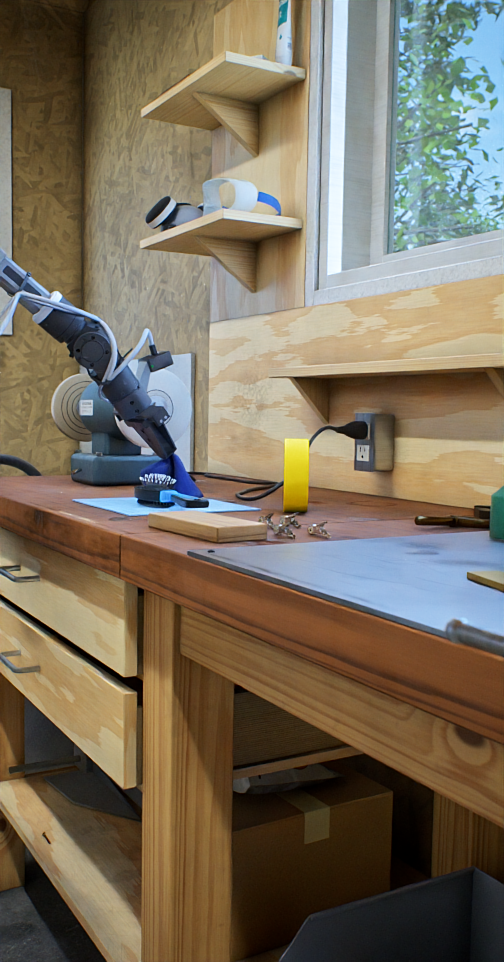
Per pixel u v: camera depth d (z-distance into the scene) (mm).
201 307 2333
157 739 1162
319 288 1876
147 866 1202
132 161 2690
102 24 2865
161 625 1142
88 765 2021
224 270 2194
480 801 679
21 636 1598
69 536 1282
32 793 1924
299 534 1143
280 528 1118
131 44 2673
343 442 1795
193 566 947
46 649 1475
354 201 1870
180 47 2397
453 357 1375
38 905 1952
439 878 1280
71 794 1908
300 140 1896
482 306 1459
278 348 1993
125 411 1474
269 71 1836
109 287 2874
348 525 1244
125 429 1695
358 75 1850
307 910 1406
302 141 1890
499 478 1438
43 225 3003
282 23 1858
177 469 1518
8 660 1541
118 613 1201
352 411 1766
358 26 1840
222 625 1023
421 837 1646
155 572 1030
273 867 1366
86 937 1836
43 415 3055
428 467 1581
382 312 1679
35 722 2228
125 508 1389
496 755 663
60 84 2992
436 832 1460
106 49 2842
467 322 1490
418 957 1276
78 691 1347
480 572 818
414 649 647
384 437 1646
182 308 2428
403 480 1640
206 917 1173
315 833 1401
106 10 2833
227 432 2203
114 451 1849
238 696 1282
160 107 2063
